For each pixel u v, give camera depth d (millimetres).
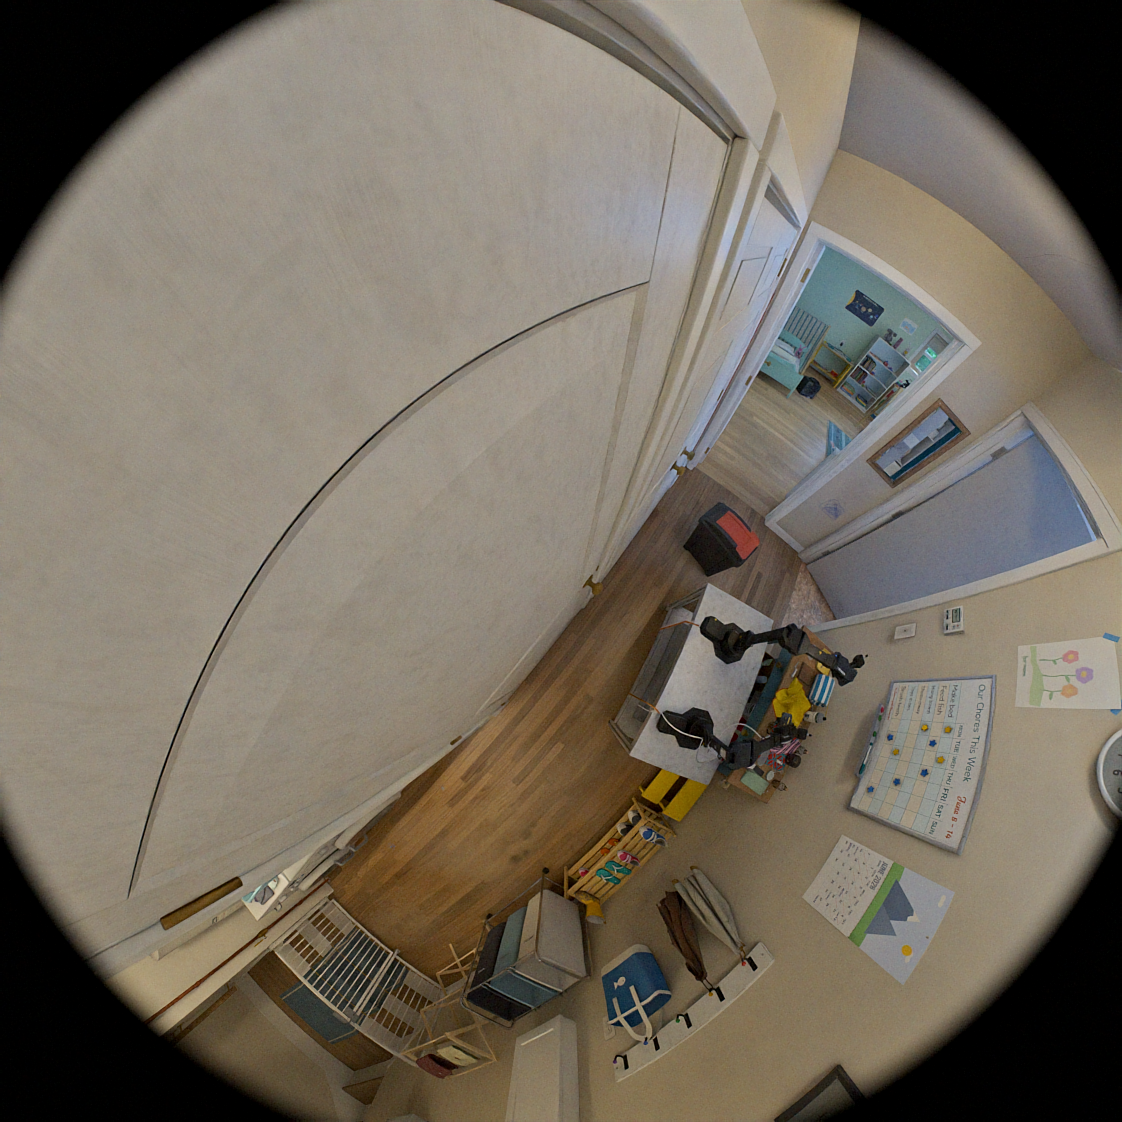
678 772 1015
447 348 80
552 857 1305
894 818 291
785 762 870
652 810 1381
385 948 759
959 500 613
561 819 1427
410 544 136
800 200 190
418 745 436
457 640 282
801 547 2018
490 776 1543
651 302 159
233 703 69
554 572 482
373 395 70
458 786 1505
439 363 83
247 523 53
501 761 1586
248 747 79
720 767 1012
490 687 706
